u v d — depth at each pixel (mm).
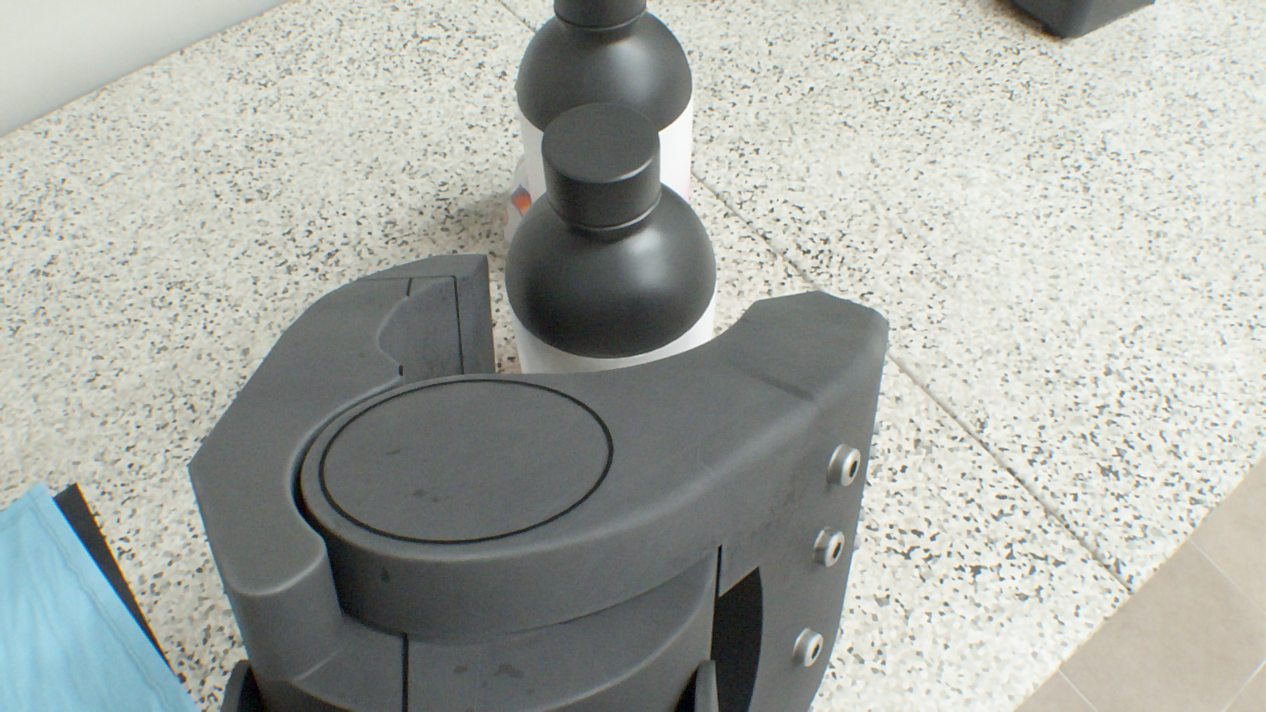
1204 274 431
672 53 250
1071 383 397
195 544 364
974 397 395
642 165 184
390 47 551
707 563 115
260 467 110
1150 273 432
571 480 109
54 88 528
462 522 101
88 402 406
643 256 200
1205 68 527
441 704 94
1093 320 417
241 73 543
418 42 552
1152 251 441
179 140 510
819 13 558
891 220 456
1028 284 430
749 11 561
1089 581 344
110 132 518
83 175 497
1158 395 392
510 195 413
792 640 147
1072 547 352
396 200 473
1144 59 531
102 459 388
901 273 436
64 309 439
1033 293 427
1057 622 335
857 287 431
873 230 452
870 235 450
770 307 165
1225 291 425
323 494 106
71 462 388
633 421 121
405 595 99
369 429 119
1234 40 545
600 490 107
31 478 383
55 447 392
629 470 110
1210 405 388
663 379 131
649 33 246
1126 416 386
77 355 422
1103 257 439
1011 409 390
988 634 334
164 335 427
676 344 213
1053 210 458
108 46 533
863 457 155
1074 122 497
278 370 133
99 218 476
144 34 543
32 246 466
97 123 524
